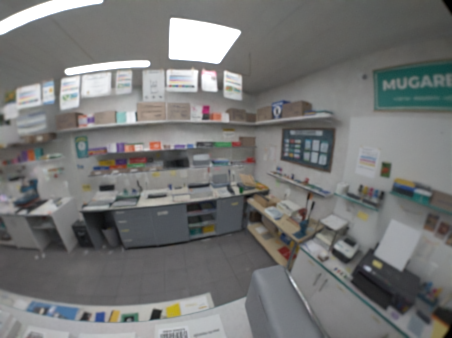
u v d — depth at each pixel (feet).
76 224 5.846
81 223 6.026
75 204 6.932
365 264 2.235
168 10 2.179
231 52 4.183
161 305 2.348
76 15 1.496
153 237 6.909
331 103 4.189
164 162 8.368
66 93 2.678
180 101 7.809
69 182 6.613
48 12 1.019
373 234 2.839
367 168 3.164
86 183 7.031
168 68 5.253
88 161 6.832
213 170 9.482
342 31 2.071
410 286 1.071
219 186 8.830
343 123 3.877
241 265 6.086
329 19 1.873
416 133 1.649
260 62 4.740
